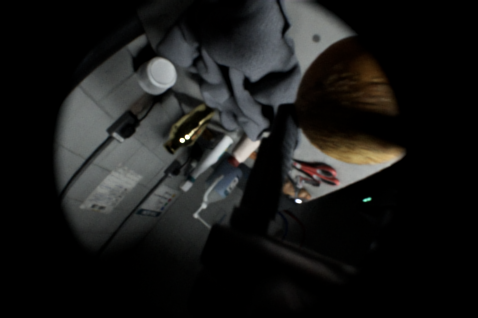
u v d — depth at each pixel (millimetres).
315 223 1321
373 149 64
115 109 576
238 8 152
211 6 179
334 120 65
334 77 57
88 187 644
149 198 1098
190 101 586
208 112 492
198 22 194
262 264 54
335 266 65
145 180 969
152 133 810
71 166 529
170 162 1087
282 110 95
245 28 164
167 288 1187
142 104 667
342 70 54
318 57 64
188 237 1357
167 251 1320
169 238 1362
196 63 292
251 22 157
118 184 794
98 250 906
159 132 848
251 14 154
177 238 1359
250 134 345
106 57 372
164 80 433
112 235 966
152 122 770
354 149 69
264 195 80
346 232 1255
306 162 402
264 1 138
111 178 735
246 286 54
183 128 450
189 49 295
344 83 55
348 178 334
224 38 174
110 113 571
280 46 184
